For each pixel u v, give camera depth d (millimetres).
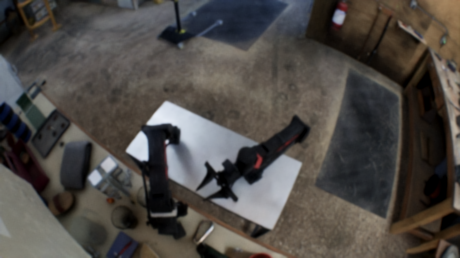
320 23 2689
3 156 941
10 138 1003
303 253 1524
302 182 1858
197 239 850
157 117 1208
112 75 2541
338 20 2347
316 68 2629
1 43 3563
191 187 1006
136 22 3210
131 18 3301
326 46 2906
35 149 1041
